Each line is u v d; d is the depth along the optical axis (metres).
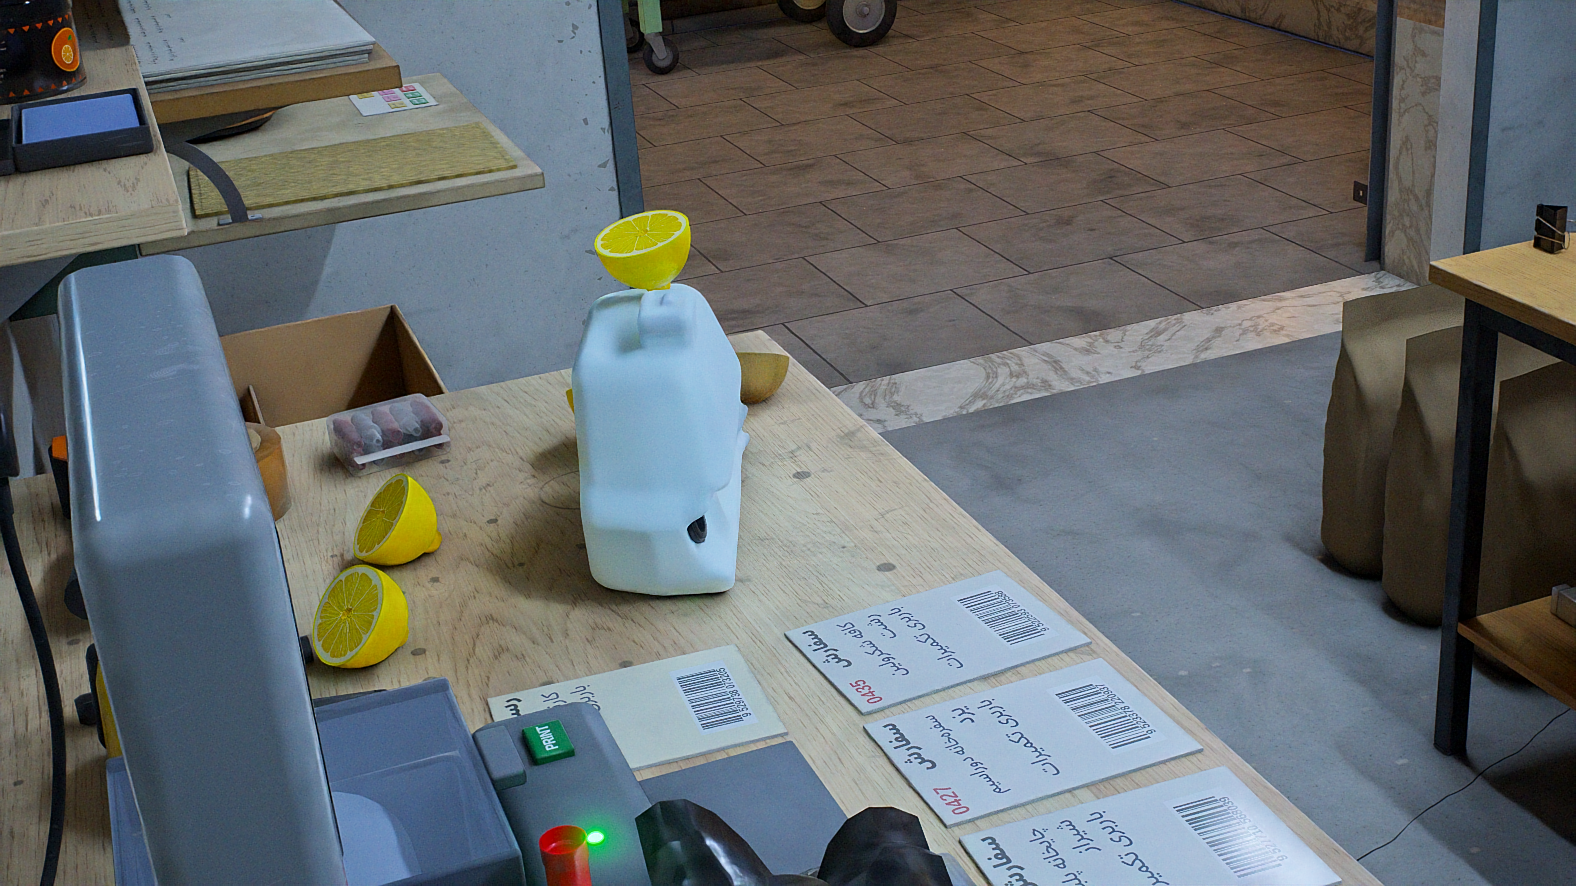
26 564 1.309
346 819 0.830
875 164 5.232
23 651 1.194
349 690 1.120
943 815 0.958
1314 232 4.427
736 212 4.916
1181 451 3.382
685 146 5.558
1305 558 2.986
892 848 0.550
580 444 1.175
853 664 1.100
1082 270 4.305
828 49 6.610
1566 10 3.773
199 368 0.418
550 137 3.135
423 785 0.804
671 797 0.895
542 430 1.458
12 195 0.998
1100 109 5.592
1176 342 3.861
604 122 3.158
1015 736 1.019
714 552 1.186
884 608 1.158
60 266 1.009
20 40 1.194
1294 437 3.401
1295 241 4.379
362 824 0.831
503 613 1.193
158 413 0.393
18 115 1.128
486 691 1.107
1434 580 2.722
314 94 1.456
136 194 0.981
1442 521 2.685
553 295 3.234
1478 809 2.360
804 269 4.456
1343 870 0.898
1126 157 5.112
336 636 1.132
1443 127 3.872
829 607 1.169
